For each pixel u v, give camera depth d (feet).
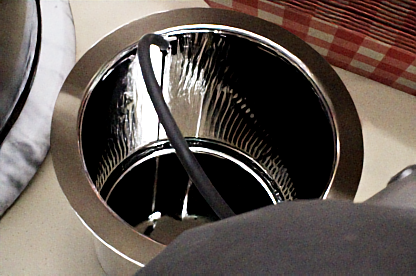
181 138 0.542
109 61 0.663
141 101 0.768
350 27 0.800
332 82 0.671
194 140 0.876
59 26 0.899
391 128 0.927
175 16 0.696
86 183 0.596
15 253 0.796
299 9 0.807
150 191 0.848
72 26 0.917
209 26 0.693
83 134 0.649
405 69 0.861
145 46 0.593
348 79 0.962
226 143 0.871
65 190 0.591
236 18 0.701
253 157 0.862
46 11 0.910
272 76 0.722
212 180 0.862
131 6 0.994
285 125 0.761
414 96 0.958
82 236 0.815
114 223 0.580
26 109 0.833
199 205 0.844
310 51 0.688
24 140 0.811
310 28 0.852
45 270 0.789
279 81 0.720
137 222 0.826
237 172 0.871
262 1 0.822
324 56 0.946
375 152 0.906
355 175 0.622
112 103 0.721
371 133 0.920
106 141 0.765
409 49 0.792
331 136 0.654
